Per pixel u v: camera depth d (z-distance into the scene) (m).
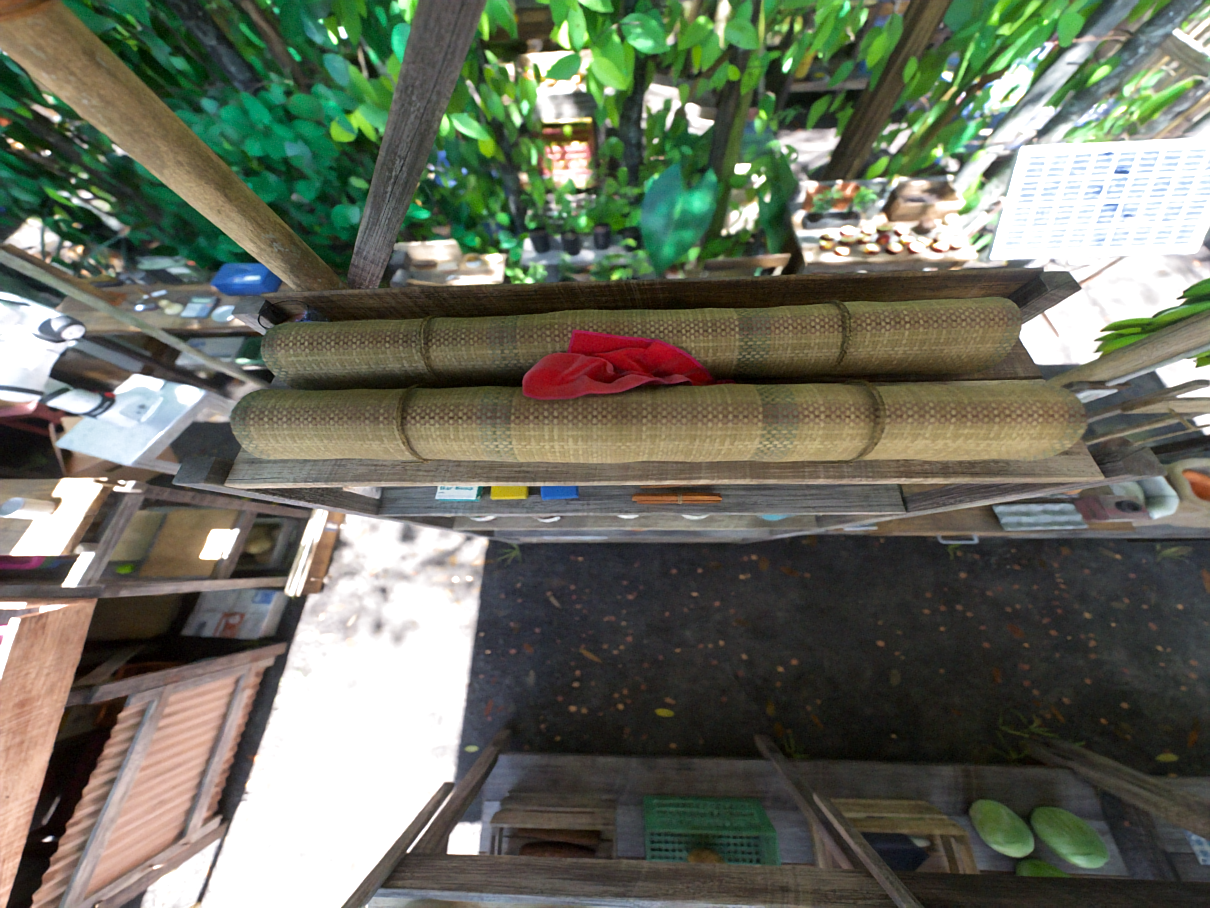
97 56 0.359
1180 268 2.694
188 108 1.734
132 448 1.466
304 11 1.349
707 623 1.835
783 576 1.913
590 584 1.939
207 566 1.605
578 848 1.330
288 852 1.538
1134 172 1.771
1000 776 1.393
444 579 1.982
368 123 1.630
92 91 0.369
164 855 1.368
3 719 1.020
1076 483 0.489
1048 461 0.468
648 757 1.468
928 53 1.584
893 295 0.567
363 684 1.789
